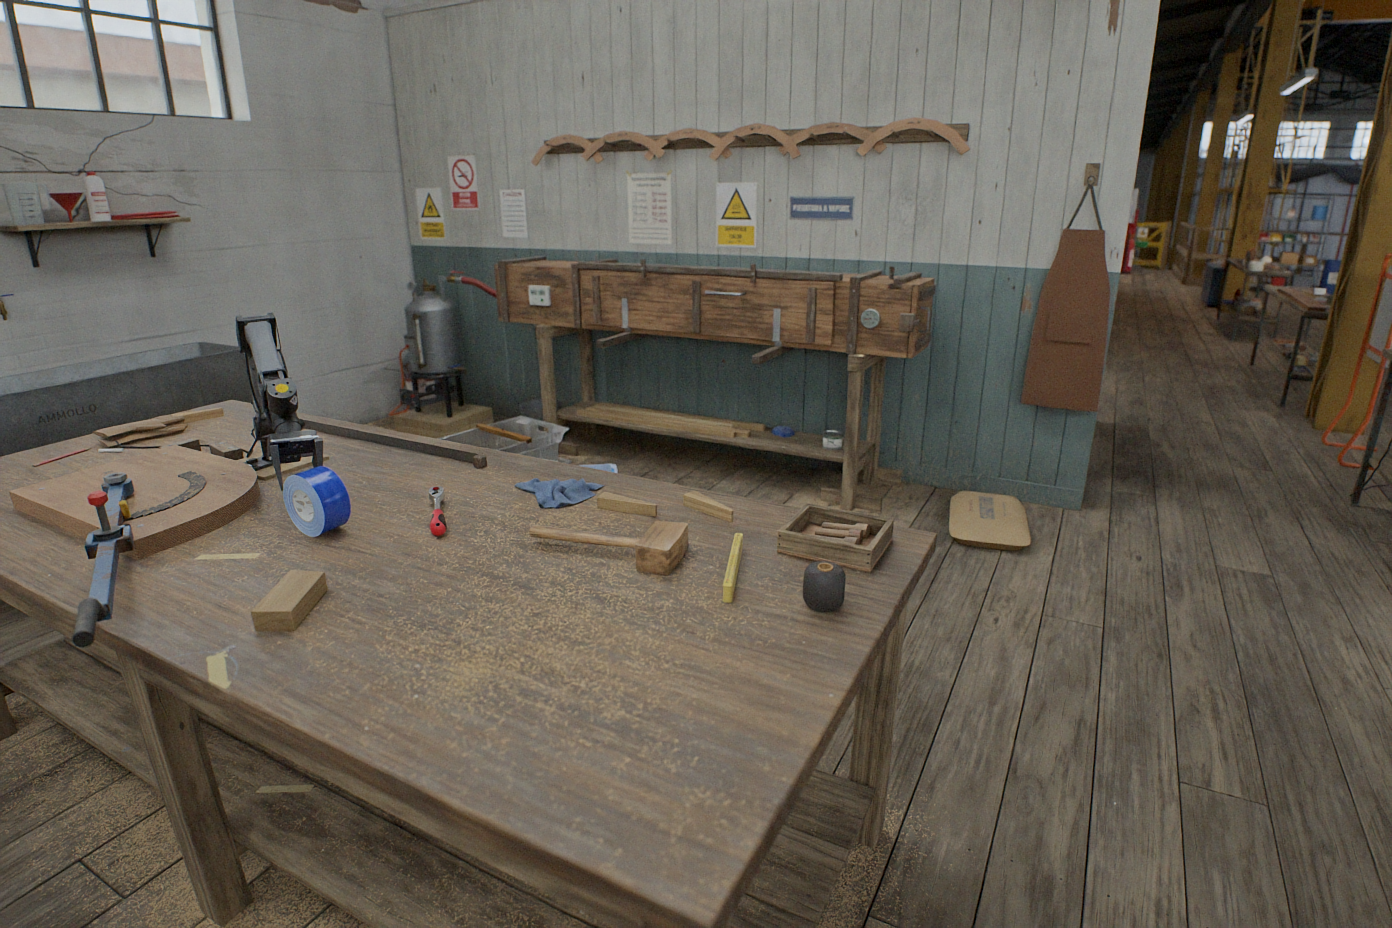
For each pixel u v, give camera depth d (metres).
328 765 1.170
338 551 1.614
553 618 1.359
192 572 1.520
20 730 2.270
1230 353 7.847
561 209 4.839
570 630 1.322
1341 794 2.008
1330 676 2.521
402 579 1.497
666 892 0.819
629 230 4.649
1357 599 3.008
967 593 3.102
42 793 2.024
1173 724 2.309
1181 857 1.831
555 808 0.934
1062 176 3.495
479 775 0.987
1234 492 4.131
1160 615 2.919
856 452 3.815
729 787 0.968
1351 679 2.501
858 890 1.767
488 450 2.253
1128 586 3.141
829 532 1.645
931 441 4.165
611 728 1.077
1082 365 3.634
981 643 2.753
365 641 1.286
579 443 4.991
